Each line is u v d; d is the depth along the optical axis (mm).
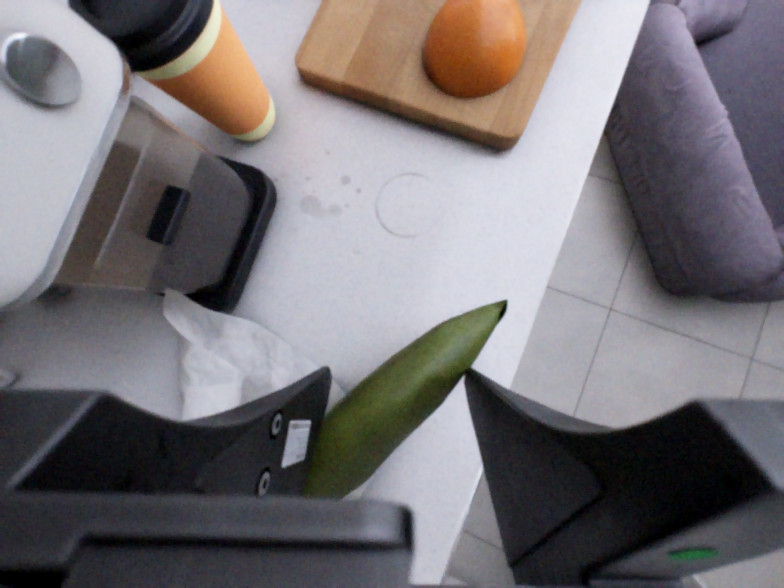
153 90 285
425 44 225
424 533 215
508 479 96
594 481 56
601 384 1024
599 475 56
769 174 920
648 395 1004
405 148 248
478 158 240
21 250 110
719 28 911
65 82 104
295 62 250
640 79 887
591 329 1047
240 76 206
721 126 797
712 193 798
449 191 240
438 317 230
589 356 1038
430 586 60
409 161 246
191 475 55
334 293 242
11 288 112
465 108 227
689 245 852
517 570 93
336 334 238
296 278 248
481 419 122
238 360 245
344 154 254
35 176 107
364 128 255
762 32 967
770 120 936
